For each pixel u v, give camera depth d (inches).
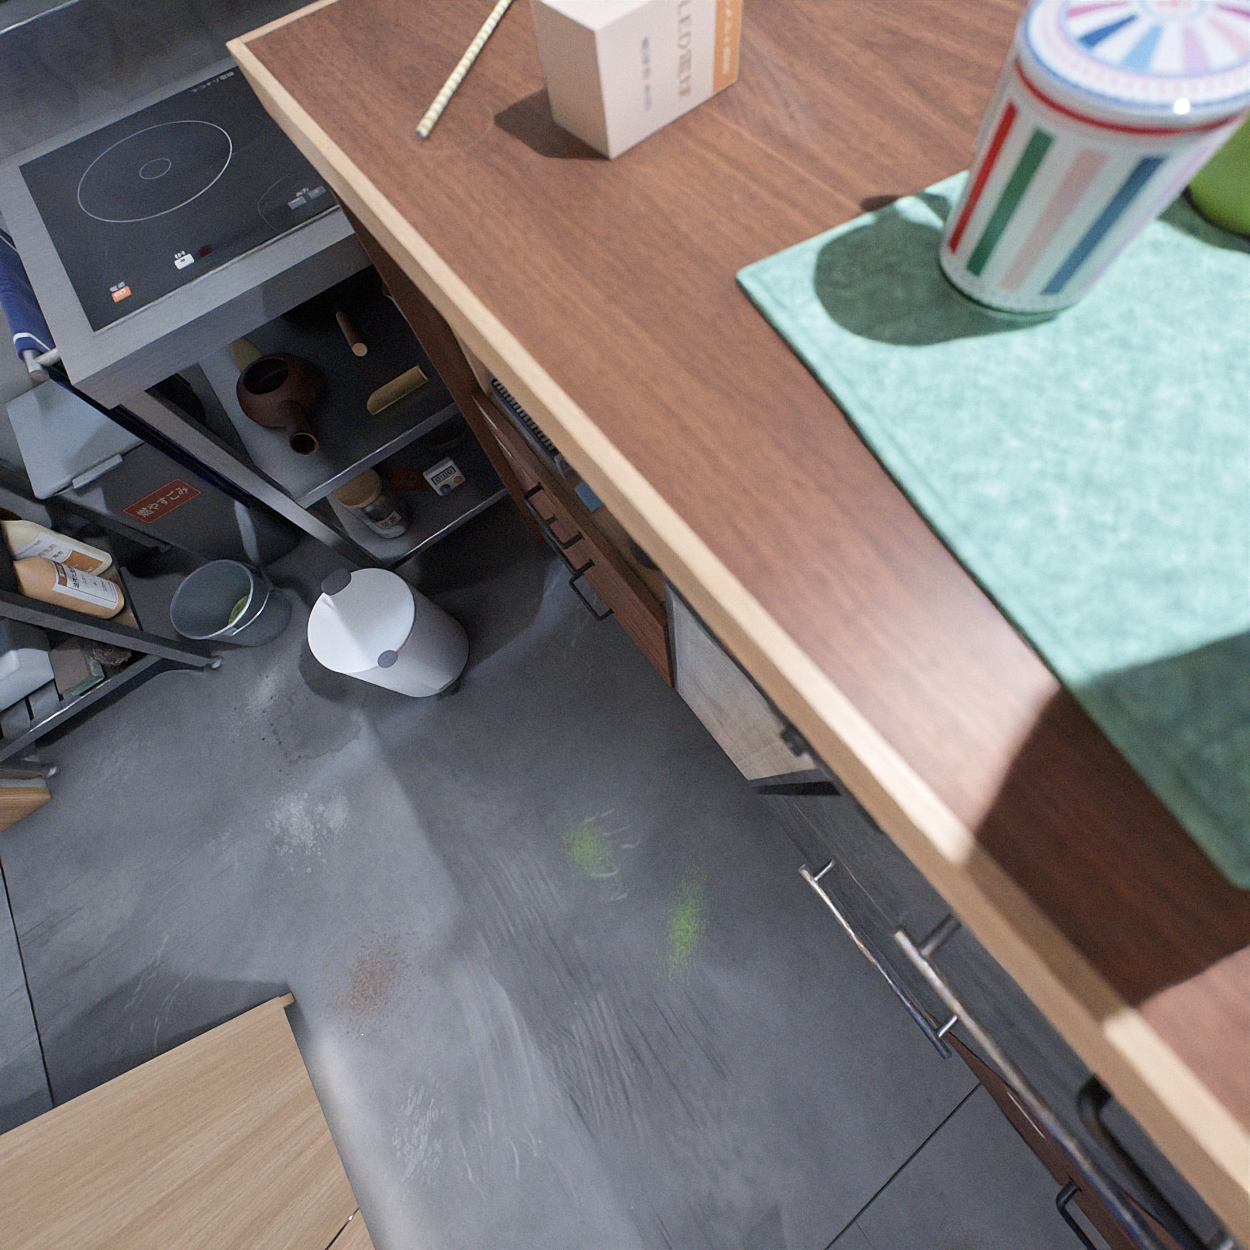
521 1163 35.14
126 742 47.82
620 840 41.78
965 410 9.79
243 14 30.97
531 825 42.68
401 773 44.96
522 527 52.81
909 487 9.30
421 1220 34.48
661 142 13.63
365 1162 35.77
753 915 39.26
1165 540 8.60
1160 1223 16.92
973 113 13.10
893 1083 35.18
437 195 13.54
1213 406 9.42
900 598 8.75
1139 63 6.94
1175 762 7.42
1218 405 9.42
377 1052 37.96
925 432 9.68
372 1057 37.87
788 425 10.16
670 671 36.44
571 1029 37.58
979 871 7.26
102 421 37.99
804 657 8.51
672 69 12.89
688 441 10.21
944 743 7.89
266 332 40.37
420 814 43.64
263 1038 34.80
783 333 10.92
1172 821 7.31
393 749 45.75
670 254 12.11
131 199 26.92
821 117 13.50
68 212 26.93
